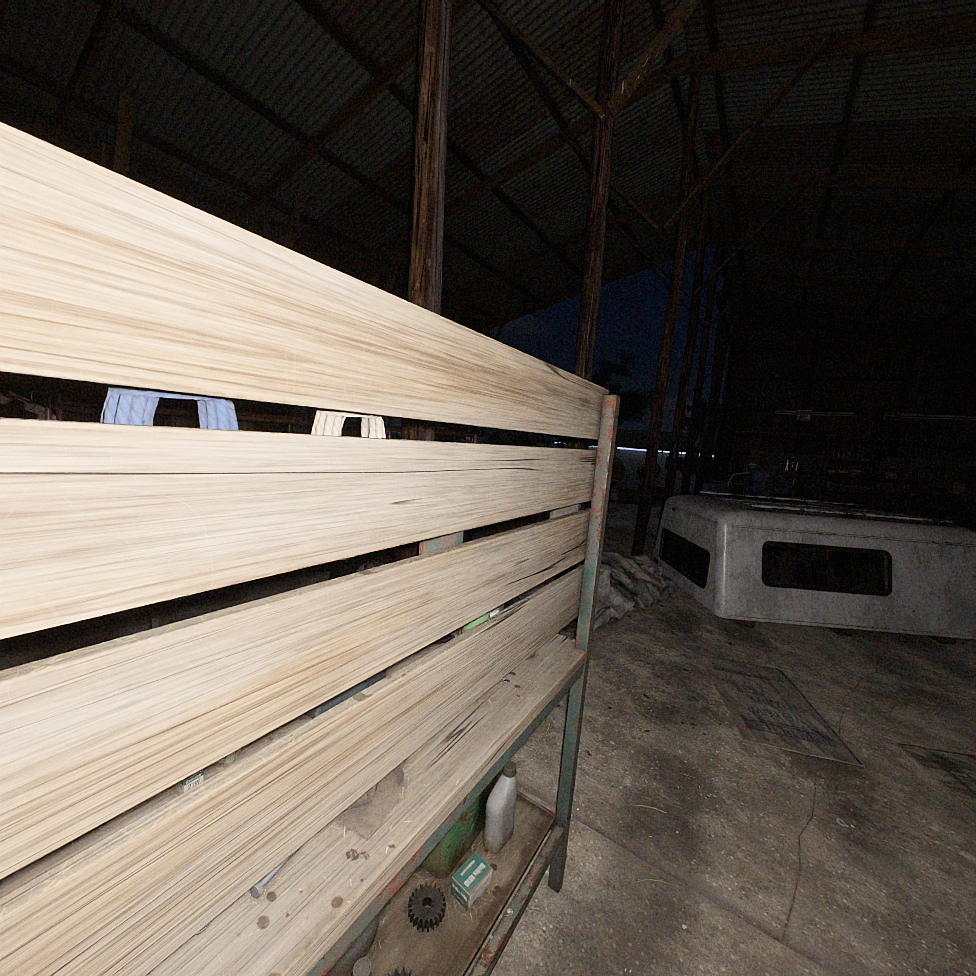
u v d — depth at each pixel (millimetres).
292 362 428
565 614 1195
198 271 350
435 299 1758
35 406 4905
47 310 282
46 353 284
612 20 2910
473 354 676
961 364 9752
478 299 9110
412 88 4294
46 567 298
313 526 474
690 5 2546
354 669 555
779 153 5283
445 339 615
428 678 694
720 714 2415
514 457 831
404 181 5514
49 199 276
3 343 268
